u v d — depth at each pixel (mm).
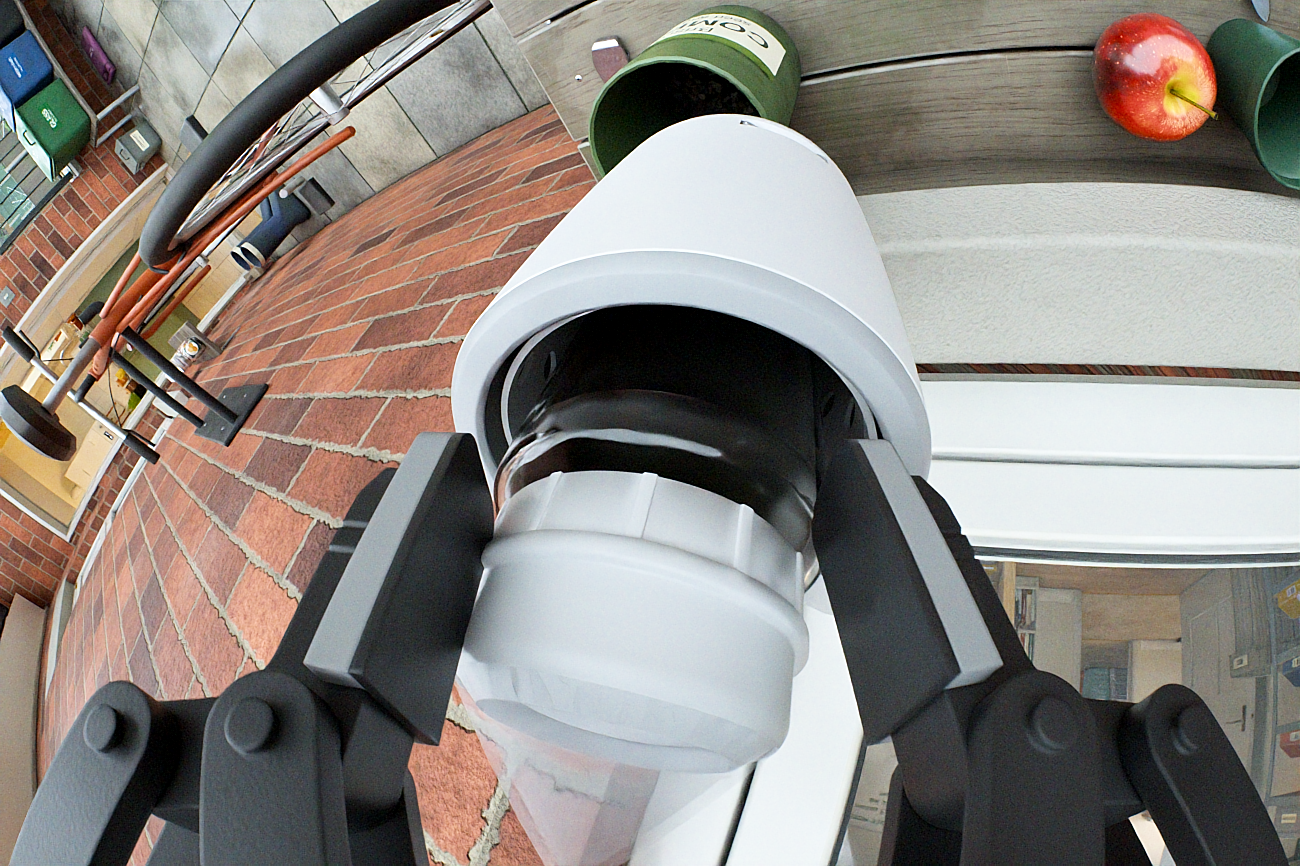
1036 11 188
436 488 54
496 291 524
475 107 1267
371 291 779
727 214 83
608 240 78
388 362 543
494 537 75
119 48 1105
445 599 55
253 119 293
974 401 273
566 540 62
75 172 1327
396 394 480
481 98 1236
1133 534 190
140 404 1955
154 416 1696
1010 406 260
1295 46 68
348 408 519
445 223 827
